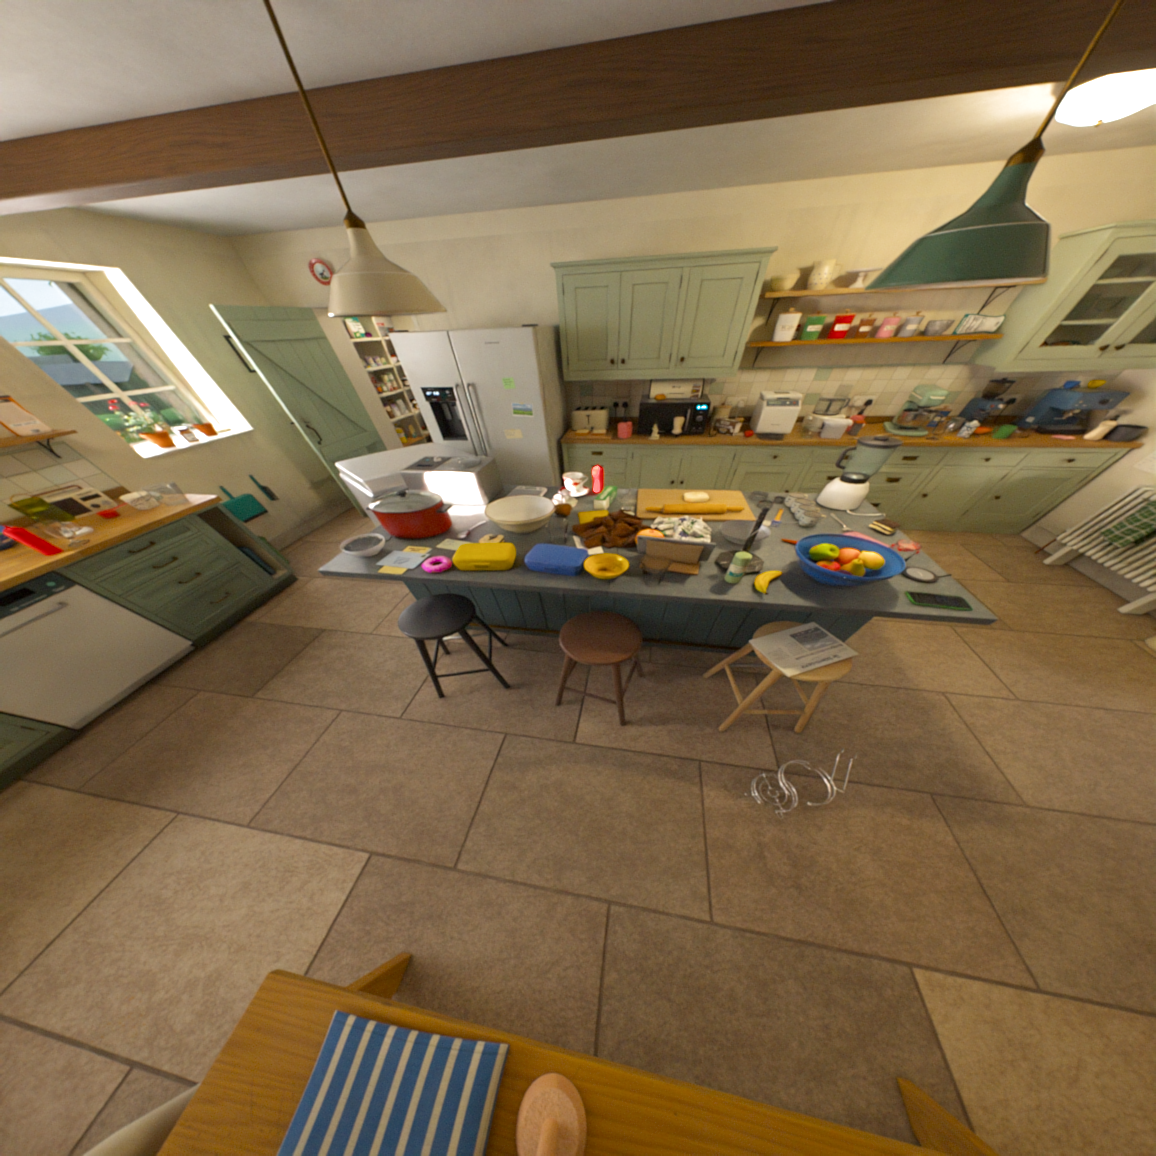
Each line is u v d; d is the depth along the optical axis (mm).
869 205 1897
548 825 1291
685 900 1111
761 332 2410
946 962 986
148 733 1657
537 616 1871
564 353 2434
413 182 1665
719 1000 946
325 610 2343
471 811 1337
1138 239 1676
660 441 2582
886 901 1092
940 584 1120
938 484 2566
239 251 2480
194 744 1600
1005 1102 810
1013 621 2032
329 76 956
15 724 1446
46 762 1557
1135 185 1725
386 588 2519
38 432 1692
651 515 1553
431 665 1555
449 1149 571
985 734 1504
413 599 2403
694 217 2027
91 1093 864
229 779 1467
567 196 1940
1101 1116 792
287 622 2259
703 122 1001
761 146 1465
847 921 1059
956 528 2834
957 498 2631
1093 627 1973
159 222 2065
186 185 1256
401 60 910
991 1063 852
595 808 1330
